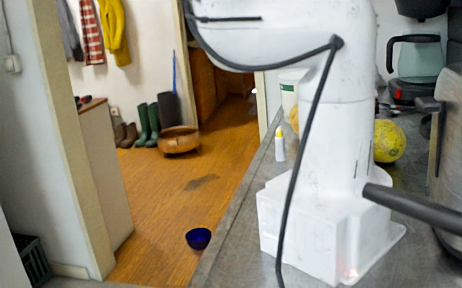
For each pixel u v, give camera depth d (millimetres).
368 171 391
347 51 339
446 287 344
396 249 412
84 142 1790
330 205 374
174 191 2681
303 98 378
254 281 390
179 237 2117
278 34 335
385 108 942
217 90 4700
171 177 2917
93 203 1741
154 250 2015
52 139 1558
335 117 361
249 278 396
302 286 375
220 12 327
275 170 652
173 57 3549
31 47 1423
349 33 333
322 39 336
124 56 3589
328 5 330
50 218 1732
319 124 371
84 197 1676
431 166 438
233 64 325
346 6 331
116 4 3375
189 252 1973
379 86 1181
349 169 379
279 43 339
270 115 1300
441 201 398
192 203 2488
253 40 338
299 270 400
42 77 1446
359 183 387
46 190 1672
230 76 5149
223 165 3044
